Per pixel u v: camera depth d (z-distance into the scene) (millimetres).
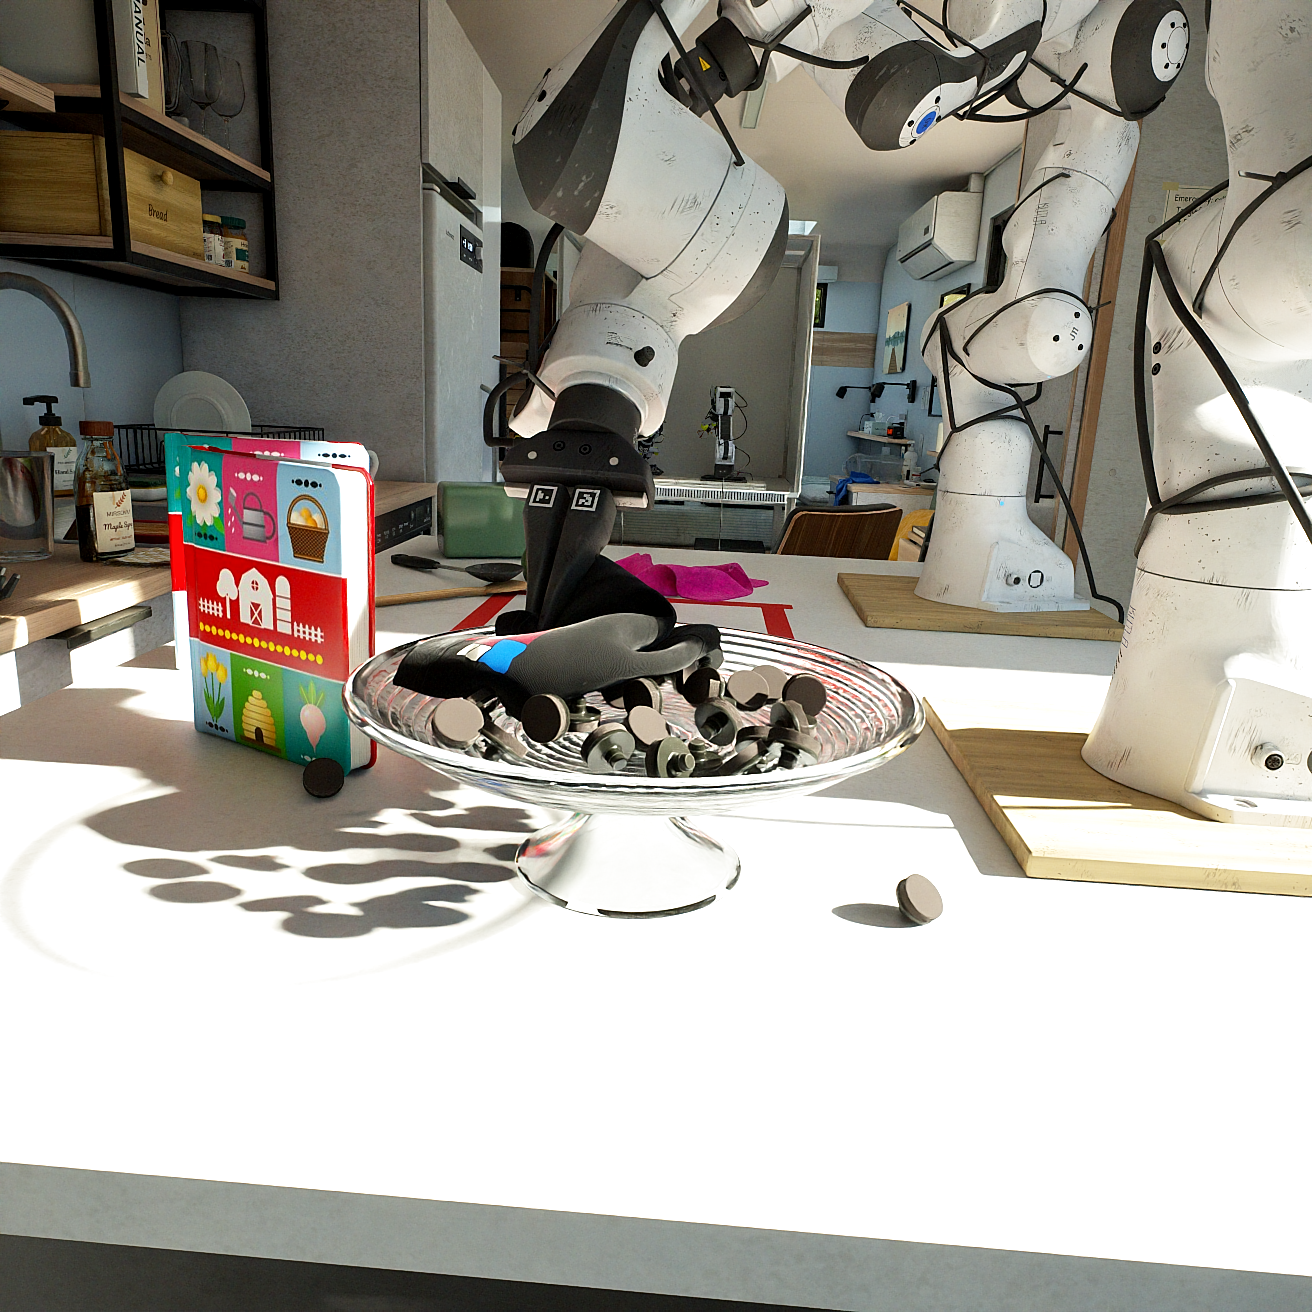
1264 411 633
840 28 931
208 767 668
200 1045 388
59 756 675
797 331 4964
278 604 654
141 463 2081
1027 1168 345
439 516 1583
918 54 905
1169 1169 347
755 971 457
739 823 618
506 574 1258
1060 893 547
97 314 1970
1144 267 680
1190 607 636
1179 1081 394
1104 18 1109
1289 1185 343
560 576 605
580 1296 340
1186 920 523
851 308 6542
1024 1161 348
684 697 571
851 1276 319
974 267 4388
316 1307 348
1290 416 632
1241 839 591
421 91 2160
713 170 596
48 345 1824
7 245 1637
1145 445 653
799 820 627
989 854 591
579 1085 376
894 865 571
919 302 5407
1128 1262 311
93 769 655
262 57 2121
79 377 1429
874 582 1423
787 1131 357
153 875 519
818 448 6764
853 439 6744
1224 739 628
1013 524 1263
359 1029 403
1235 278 572
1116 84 1120
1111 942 498
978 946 488
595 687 524
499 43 2987
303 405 2326
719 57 885
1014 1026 425
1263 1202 335
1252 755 627
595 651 520
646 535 5557
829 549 2483
